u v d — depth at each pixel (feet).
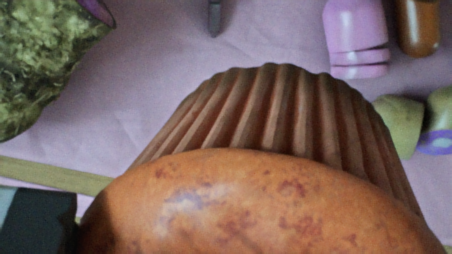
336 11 1.303
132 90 1.294
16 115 1.072
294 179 0.312
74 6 0.968
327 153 0.344
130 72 1.287
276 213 0.311
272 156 0.318
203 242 0.320
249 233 0.316
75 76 1.254
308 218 0.309
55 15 0.972
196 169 0.321
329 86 0.423
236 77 0.439
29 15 0.969
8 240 0.308
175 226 0.324
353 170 0.344
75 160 1.278
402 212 0.324
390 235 0.314
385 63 1.337
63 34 1.002
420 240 0.323
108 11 1.146
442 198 1.574
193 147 0.357
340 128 0.386
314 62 1.411
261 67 0.439
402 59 1.480
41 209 0.327
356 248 0.311
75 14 0.980
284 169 0.314
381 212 0.316
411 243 0.319
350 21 1.292
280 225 0.311
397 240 0.316
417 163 1.535
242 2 1.339
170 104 1.323
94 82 1.268
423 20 1.374
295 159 0.319
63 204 0.332
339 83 0.436
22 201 0.330
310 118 0.374
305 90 0.406
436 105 1.427
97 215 0.353
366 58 1.305
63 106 1.256
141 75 1.295
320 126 0.375
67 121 1.262
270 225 0.312
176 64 1.314
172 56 1.309
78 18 0.985
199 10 1.313
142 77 1.296
